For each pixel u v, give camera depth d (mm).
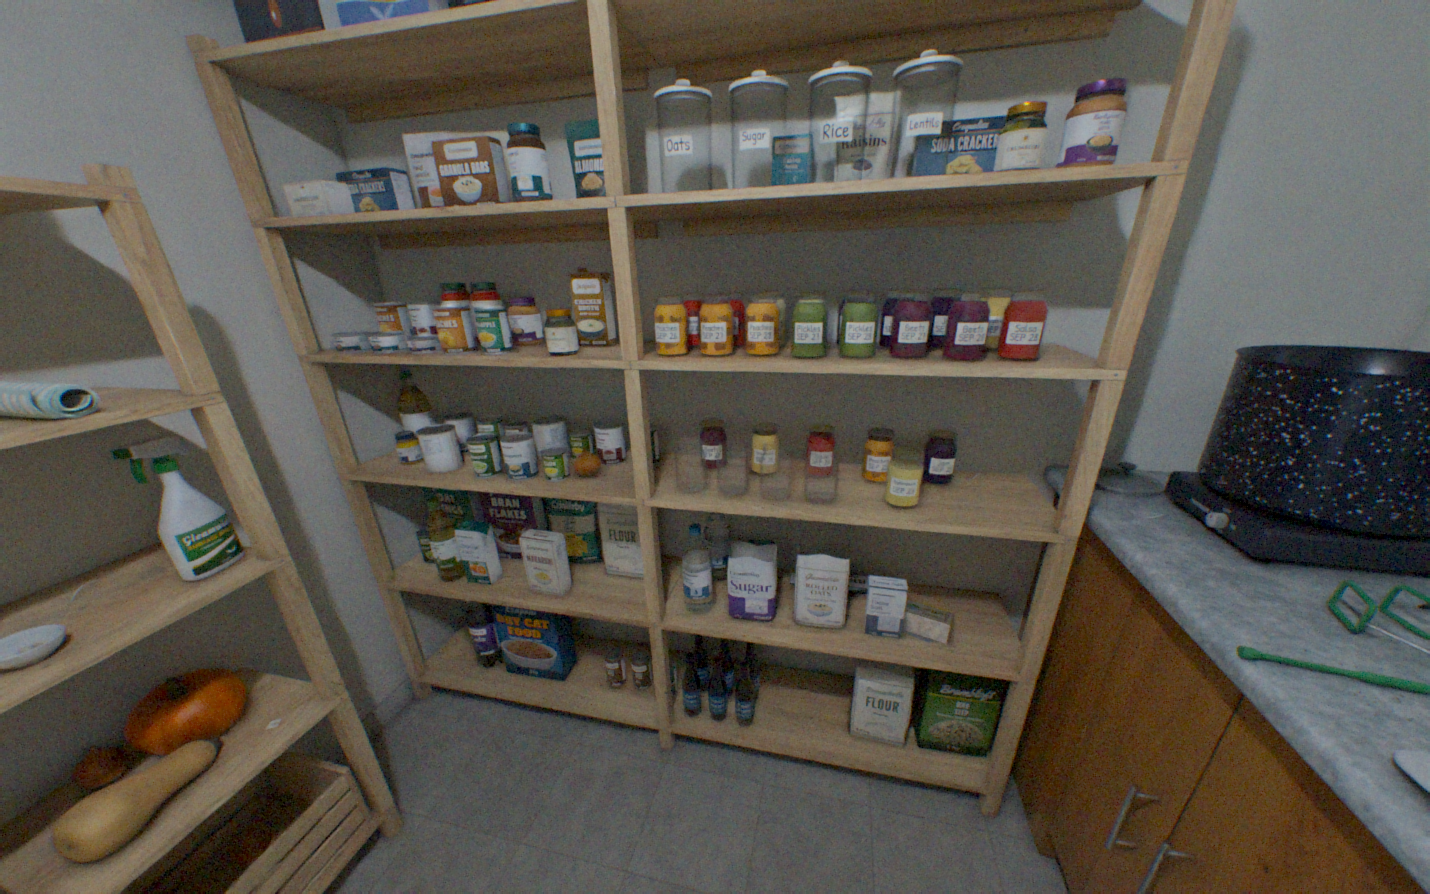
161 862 1102
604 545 1553
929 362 990
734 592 1341
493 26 942
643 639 1872
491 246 1421
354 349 1318
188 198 1091
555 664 1679
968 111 1056
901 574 1512
